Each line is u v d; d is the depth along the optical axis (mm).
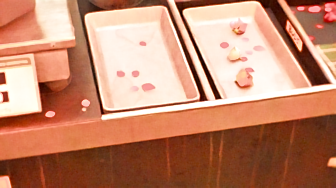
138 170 1331
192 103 1145
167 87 1251
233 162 1375
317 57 1261
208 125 1183
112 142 1163
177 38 1316
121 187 1357
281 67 1313
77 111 1132
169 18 1369
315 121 1340
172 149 1308
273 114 1199
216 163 1366
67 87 1180
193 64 1251
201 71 1223
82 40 1287
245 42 1379
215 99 1244
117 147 1272
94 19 1387
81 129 1126
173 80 1267
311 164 1436
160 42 1360
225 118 1180
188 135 1290
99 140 1153
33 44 1077
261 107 1180
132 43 1356
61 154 1254
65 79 1181
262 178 1434
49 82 1172
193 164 1353
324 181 1490
